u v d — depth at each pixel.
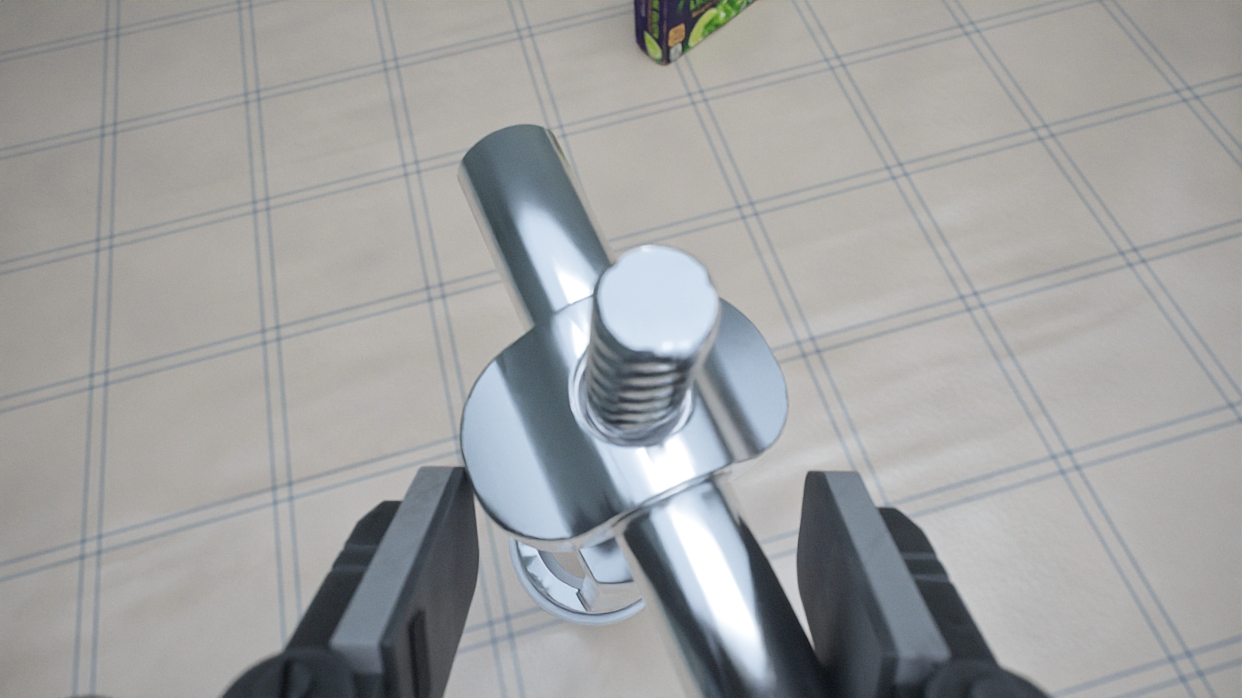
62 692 0.284
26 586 0.303
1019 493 0.298
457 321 0.347
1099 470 0.300
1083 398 0.314
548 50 0.422
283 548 0.304
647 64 0.413
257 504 0.312
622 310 0.073
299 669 0.071
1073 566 0.285
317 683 0.071
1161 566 0.283
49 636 0.293
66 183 0.396
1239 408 0.309
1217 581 0.280
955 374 0.322
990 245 0.350
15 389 0.343
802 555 0.112
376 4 0.446
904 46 0.409
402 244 0.368
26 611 0.298
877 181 0.369
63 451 0.328
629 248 0.360
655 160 0.383
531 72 0.415
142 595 0.298
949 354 0.326
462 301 0.351
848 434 0.312
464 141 0.395
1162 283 0.336
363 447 0.321
